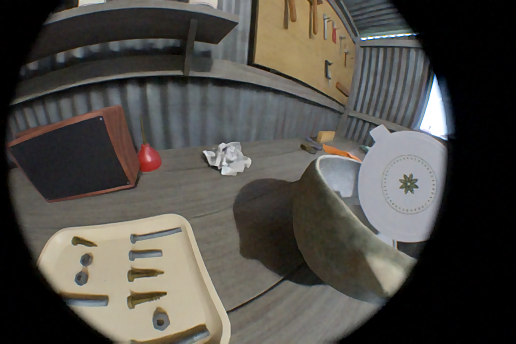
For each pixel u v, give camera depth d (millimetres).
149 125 390
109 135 143
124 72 254
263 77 446
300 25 360
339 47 516
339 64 587
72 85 182
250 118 559
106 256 87
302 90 565
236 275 106
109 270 74
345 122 999
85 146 126
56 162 100
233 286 93
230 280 100
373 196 57
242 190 259
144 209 180
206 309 66
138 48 268
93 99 259
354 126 937
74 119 102
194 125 470
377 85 605
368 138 795
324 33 422
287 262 117
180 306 65
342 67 617
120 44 234
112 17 106
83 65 178
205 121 477
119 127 171
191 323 51
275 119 620
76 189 135
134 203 186
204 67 349
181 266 109
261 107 564
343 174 159
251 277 103
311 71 505
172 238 143
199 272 99
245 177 304
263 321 54
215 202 222
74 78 178
